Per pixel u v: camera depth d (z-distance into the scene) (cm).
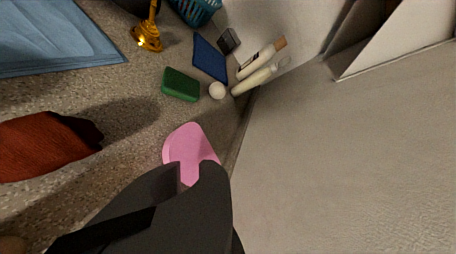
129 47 21.9
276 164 22.6
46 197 11.9
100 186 14.8
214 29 50.0
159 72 25.2
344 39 34.9
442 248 8.5
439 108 13.6
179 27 33.8
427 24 18.0
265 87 58.9
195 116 29.3
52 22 15.3
